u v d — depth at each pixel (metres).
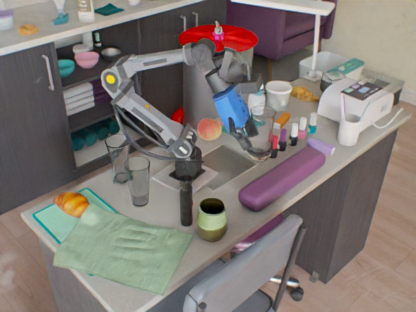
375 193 2.044
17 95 2.165
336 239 1.936
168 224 1.305
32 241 2.302
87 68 2.511
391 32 3.433
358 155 1.629
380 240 2.325
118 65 1.276
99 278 1.144
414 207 2.534
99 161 2.691
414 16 3.268
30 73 2.164
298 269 2.165
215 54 1.264
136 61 1.277
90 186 1.443
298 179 1.423
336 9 3.686
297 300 2.001
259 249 1.100
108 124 2.866
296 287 2.016
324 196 1.888
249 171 1.514
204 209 1.259
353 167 1.727
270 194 1.342
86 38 2.670
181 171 1.436
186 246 1.233
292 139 1.624
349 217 1.934
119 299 1.093
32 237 2.325
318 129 1.734
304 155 1.492
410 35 3.340
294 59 3.749
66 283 1.350
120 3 2.544
